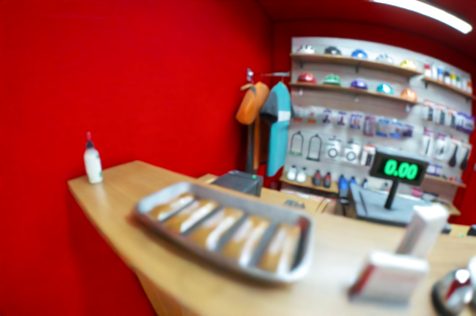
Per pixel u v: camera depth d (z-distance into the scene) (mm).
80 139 438
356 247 221
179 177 501
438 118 873
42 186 334
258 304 151
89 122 456
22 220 262
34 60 238
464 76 544
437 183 1029
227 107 1177
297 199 794
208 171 1114
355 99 1440
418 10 487
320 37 1457
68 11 262
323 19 1369
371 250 206
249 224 272
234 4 990
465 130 679
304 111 1754
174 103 773
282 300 154
